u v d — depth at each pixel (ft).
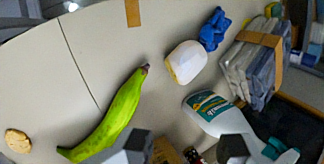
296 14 3.071
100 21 0.633
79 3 2.671
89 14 0.596
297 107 1.245
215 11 0.854
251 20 1.129
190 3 0.803
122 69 0.788
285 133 1.048
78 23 0.589
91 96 0.765
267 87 0.976
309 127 0.960
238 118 0.809
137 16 0.703
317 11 2.027
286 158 0.493
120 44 0.727
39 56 0.553
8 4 1.315
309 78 2.340
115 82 0.800
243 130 0.716
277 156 0.526
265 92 0.993
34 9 1.794
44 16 2.406
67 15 0.549
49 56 0.579
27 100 0.588
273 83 1.028
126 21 0.691
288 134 1.023
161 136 1.167
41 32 0.518
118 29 0.690
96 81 0.746
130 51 0.767
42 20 1.989
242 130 0.719
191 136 1.397
